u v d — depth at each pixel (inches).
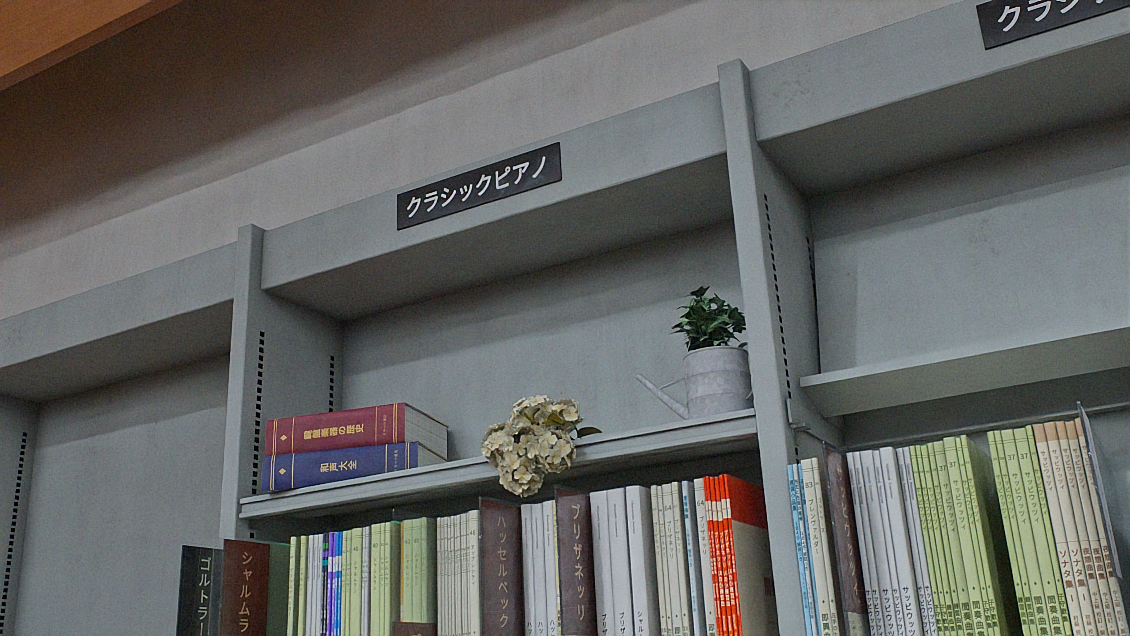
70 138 94.53
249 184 80.28
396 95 74.84
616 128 53.81
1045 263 47.01
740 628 41.94
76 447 80.62
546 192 54.95
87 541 77.04
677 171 51.93
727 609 42.36
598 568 45.43
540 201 54.99
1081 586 35.94
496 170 56.91
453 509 61.29
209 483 72.30
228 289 65.40
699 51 62.84
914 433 49.61
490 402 62.32
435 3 75.40
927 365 44.23
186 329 69.84
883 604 39.03
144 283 69.78
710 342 49.95
